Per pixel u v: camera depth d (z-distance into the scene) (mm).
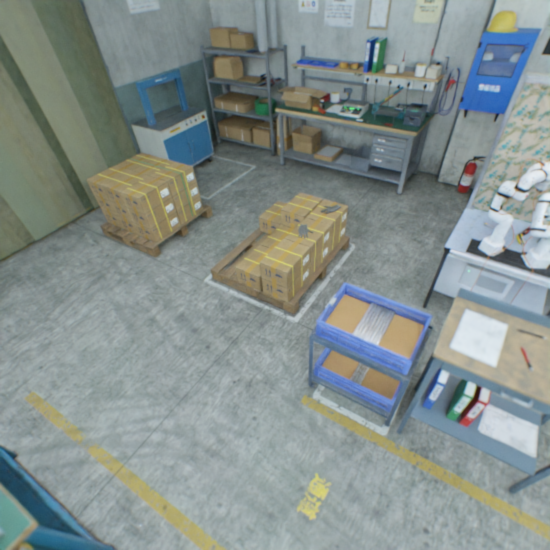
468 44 3750
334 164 4788
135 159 3926
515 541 1901
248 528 1980
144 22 4277
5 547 1237
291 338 2919
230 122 5572
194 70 5138
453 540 1910
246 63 5233
